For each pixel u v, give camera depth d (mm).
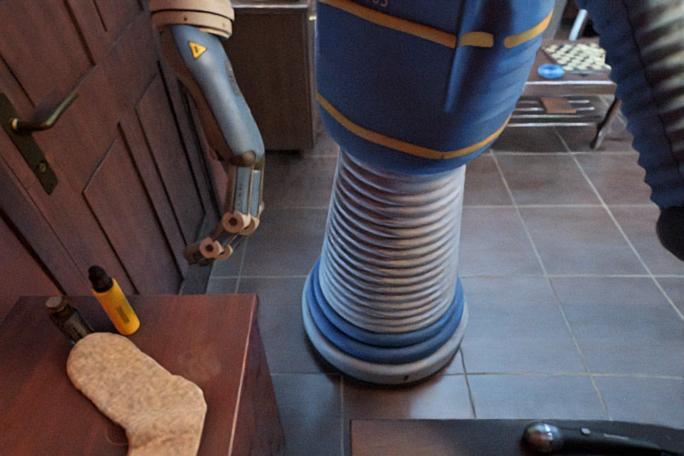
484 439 822
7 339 645
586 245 1915
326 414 1406
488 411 1410
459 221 1221
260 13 1828
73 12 891
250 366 659
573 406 1420
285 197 2158
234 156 488
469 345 1576
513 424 841
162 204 1324
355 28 860
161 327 655
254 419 691
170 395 574
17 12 754
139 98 1200
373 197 1062
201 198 1703
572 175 2260
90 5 949
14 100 726
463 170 1110
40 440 547
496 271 1816
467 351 1559
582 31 3271
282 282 1781
